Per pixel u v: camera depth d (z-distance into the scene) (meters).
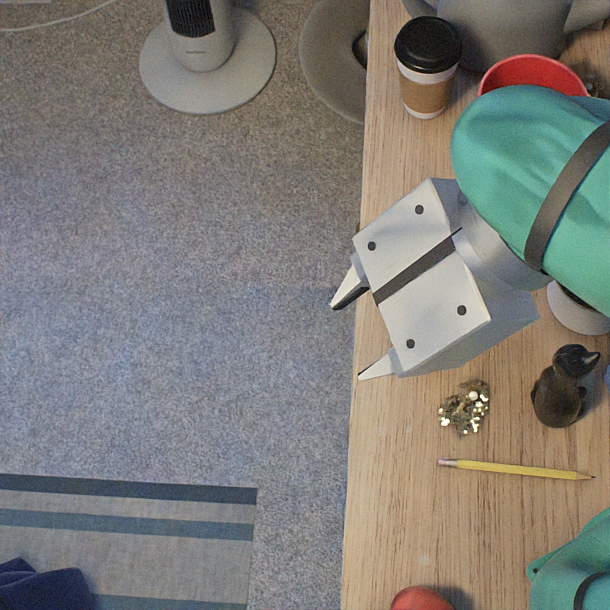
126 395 1.856
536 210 0.504
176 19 1.954
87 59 2.180
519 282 0.609
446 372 0.994
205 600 1.693
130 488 1.777
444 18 1.102
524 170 0.514
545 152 0.506
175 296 1.935
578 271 0.487
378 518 0.937
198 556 1.724
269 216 1.999
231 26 2.052
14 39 2.213
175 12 1.940
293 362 1.870
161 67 2.124
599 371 0.988
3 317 1.931
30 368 1.885
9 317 1.931
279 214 2.000
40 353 1.897
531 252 0.505
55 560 1.729
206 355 1.883
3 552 1.738
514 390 0.983
